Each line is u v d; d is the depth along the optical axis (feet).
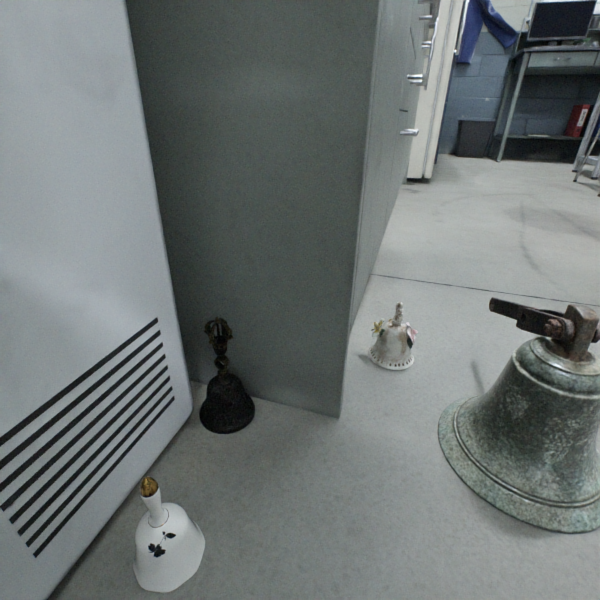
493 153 13.422
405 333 2.134
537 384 1.317
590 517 1.323
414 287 3.189
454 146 13.741
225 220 1.499
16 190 0.794
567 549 1.260
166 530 1.115
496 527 1.330
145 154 1.161
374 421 1.800
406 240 4.359
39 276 0.880
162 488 1.462
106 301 1.104
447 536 1.301
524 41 11.670
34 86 0.794
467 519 1.357
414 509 1.393
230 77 1.230
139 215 1.182
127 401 1.270
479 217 5.379
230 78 1.231
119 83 1.014
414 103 5.062
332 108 1.171
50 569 1.048
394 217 5.311
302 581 1.171
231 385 1.717
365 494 1.449
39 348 0.910
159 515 1.110
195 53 1.231
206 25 1.178
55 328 0.946
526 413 1.365
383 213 2.484
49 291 0.912
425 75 2.608
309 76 1.149
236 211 1.462
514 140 13.020
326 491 1.461
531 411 1.350
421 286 3.208
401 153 3.642
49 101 0.832
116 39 0.979
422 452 1.633
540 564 1.217
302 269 1.485
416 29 2.830
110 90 0.989
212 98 1.283
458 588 1.155
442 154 13.789
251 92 1.230
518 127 12.804
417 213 5.541
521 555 1.243
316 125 1.211
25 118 0.787
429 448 1.653
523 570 1.201
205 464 1.568
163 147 1.438
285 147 1.279
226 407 1.707
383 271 3.503
